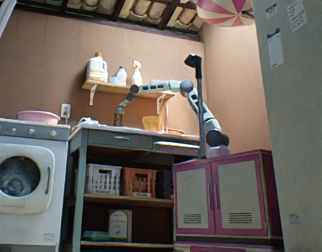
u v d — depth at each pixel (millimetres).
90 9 4011
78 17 3913
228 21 2988
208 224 2280
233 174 2219
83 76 3601
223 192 2246
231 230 2133
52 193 2540
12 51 3502
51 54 3599
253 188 2082
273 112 1952
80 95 3517
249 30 3377
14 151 2551
